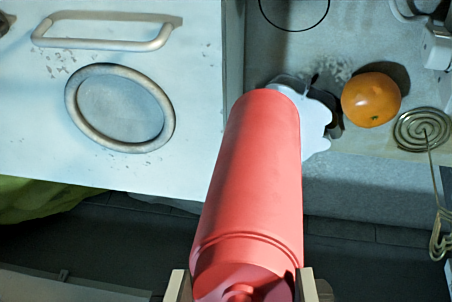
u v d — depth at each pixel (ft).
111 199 6.592
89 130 1.488
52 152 1.630
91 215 6.435
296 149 0.875
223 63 1.236
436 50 1.218
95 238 6.175
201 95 1.309
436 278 5.768
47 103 1.433
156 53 1.216
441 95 1.324
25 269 5.822
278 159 0.784
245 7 1.514
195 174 1.593
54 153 1.633
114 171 1.656
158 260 5.959
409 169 5.402
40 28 1.137
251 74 1.734
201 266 0.612
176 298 0.541
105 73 1.278
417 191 5.680
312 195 6.094
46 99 1.419
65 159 1.650
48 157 1.658
